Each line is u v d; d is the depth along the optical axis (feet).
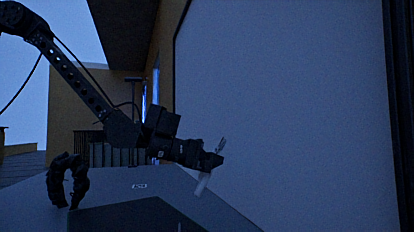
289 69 1.382
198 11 3.447
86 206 2.246
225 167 2.356
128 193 2.720
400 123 0.757
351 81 0.981
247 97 1.906
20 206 2.284
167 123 1.535
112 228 1.690
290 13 1.376
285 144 1.413
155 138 1.532
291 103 1.362
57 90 21.835
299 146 1.291
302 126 1.269
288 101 1.390
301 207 1.268
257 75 1.751
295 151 1.323
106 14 12.662
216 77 2.646
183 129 4.439
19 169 19.733
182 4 6.204
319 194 1.145
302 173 1.264
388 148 0.836
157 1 11.485
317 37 1.168
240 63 2.039
